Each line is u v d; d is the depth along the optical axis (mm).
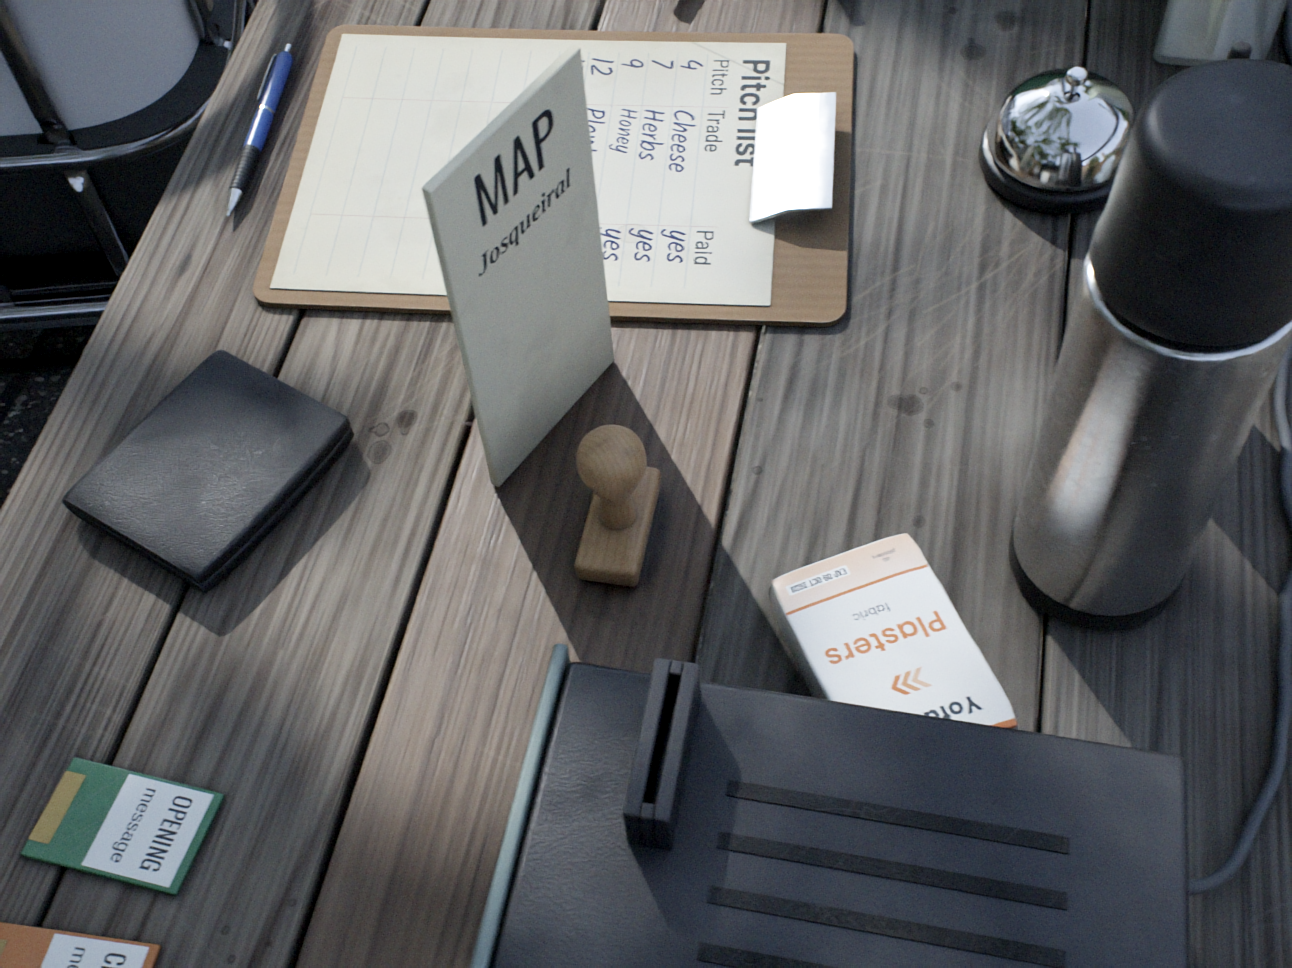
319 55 955
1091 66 912
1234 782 660
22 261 1794
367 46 950
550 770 572
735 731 576
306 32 968
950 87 909
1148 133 508
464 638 718
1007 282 823
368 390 806
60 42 1485
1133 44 920
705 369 801
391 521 758
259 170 902
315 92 930
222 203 888
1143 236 520
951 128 890
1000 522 738
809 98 885
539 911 542
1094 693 686
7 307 1722
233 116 928
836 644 677
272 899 653
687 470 765
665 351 809
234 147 913
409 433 789
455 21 968
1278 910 629
